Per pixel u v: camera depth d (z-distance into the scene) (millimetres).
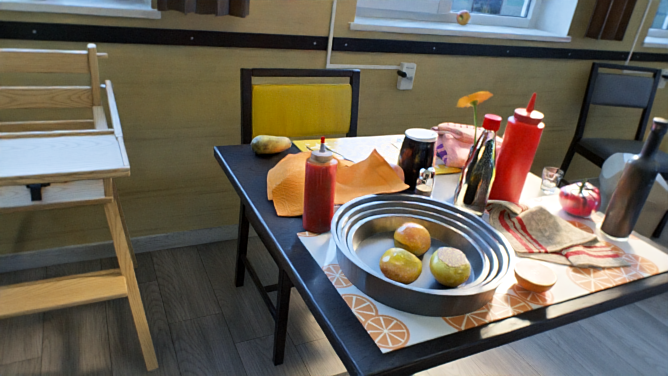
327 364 1620
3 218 1760
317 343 1701
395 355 663
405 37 2169
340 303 747
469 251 885
